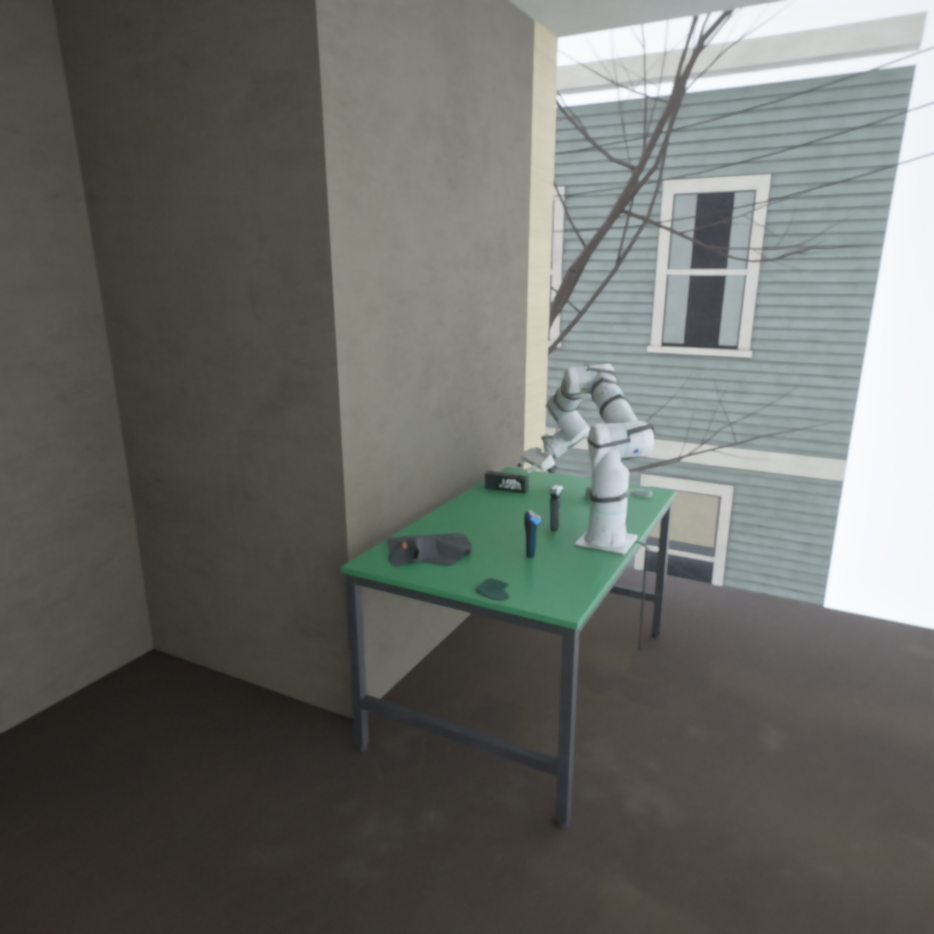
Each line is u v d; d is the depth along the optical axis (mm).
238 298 2390
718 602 3594
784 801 2282
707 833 2153
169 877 2007
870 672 2993
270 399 2441
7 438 2477
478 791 2316
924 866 2051
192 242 2421
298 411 2395
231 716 2700
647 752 2500
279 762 2453
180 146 2336
